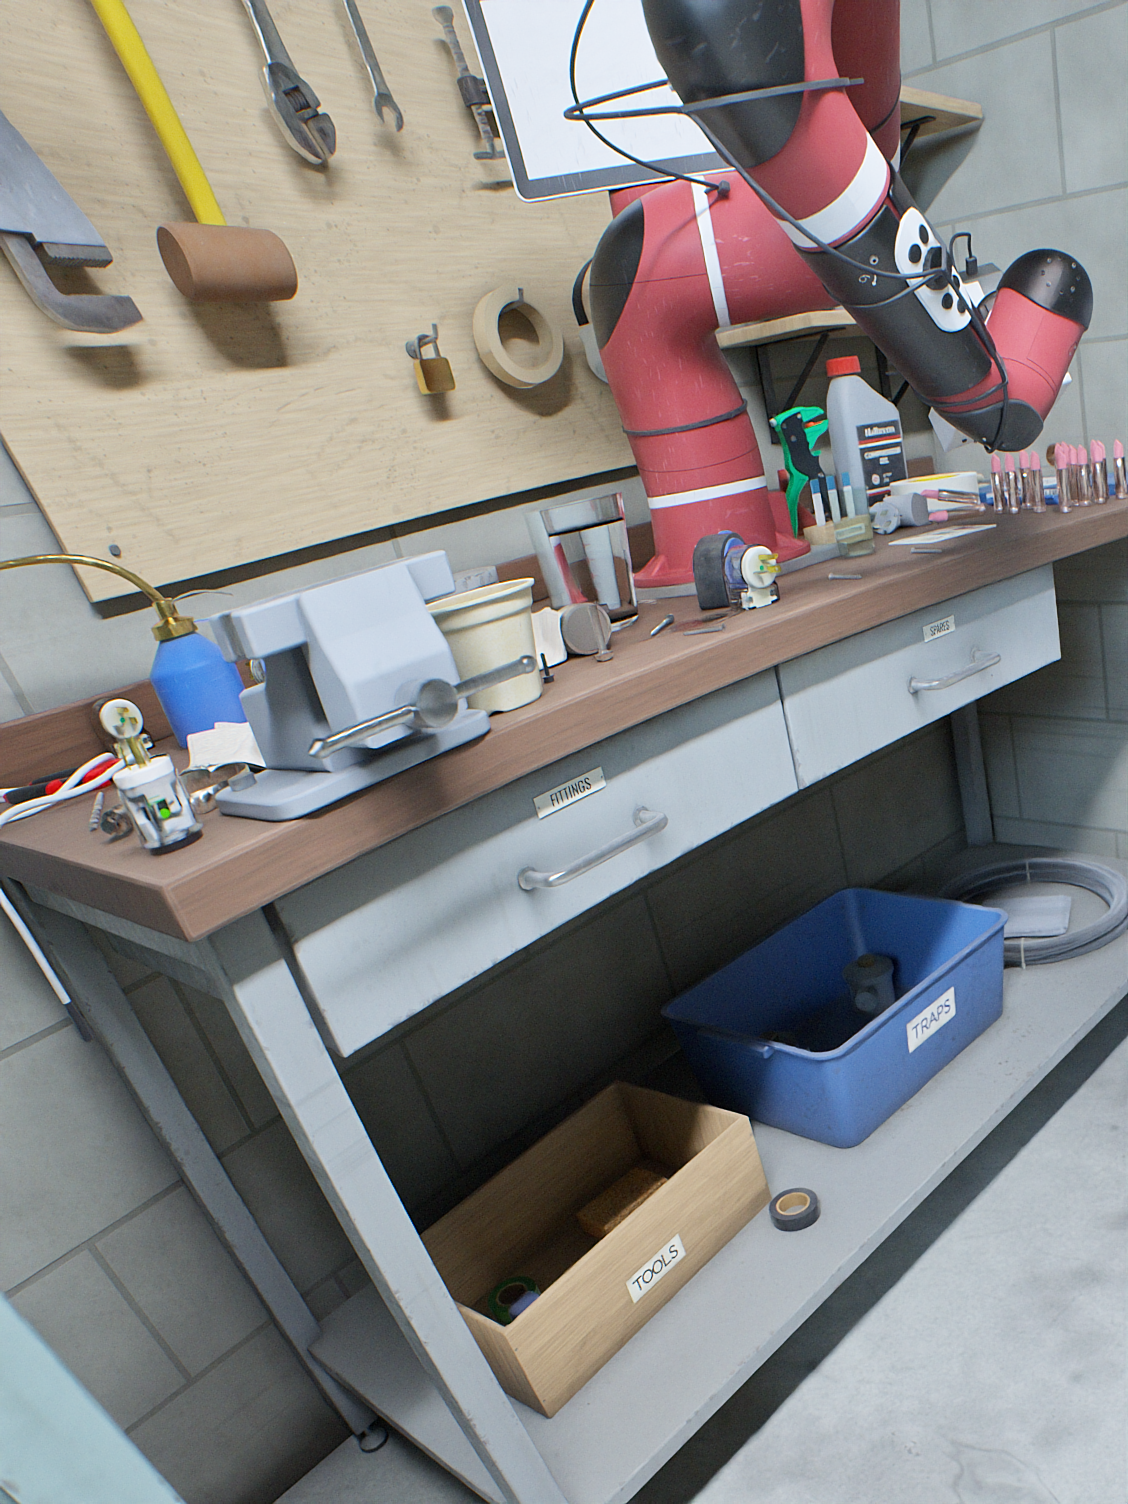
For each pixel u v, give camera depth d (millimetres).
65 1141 1033
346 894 686
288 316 992
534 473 1279
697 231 897
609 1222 1351
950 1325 1484
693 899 1746
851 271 721
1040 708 2142
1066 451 1380
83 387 877
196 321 931
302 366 1016
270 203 954
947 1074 1602
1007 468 1355
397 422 1115
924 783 2172
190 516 972
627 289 932
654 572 1146
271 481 1025
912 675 1127
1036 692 2126
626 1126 1471
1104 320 1637
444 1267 1251
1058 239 1594
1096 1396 1358
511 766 743
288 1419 1329
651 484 1106
